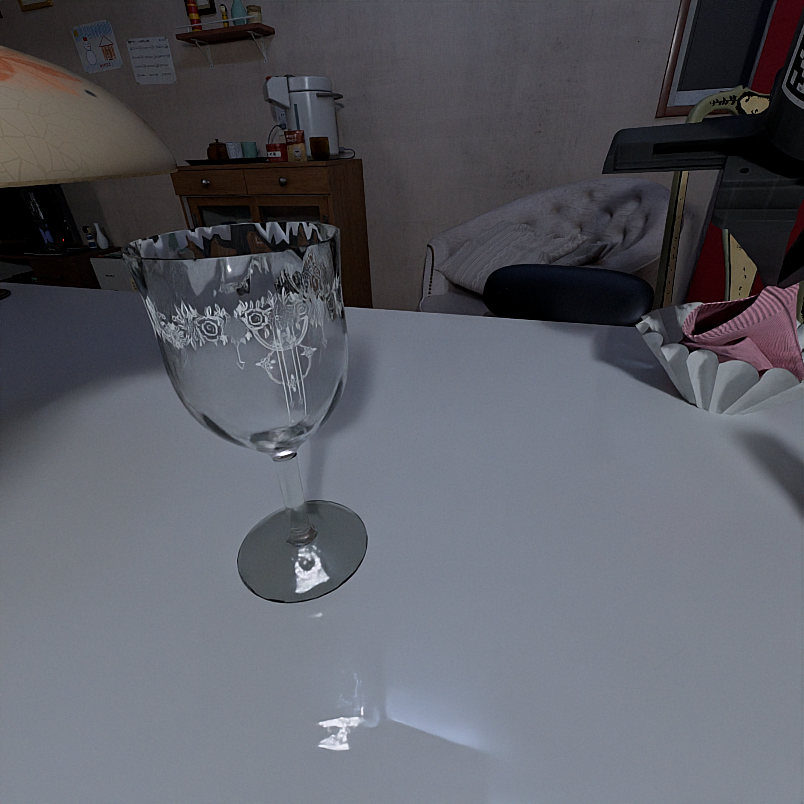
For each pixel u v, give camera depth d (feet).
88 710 0.529
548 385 1.202
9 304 2.101
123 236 8.978
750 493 0.811
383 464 0.925
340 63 6.232
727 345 0.842
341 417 1.095
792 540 0.713
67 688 0.552
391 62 6.034
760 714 0.500
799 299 3.024
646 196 4.559
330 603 0.643
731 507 0.782
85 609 0.649
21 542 0.769
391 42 5.922
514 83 5.723
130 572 0.705
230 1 6.280
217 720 0.515
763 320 0.795
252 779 0.465
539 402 1.124
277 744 0.492
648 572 0.670
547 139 5.911
